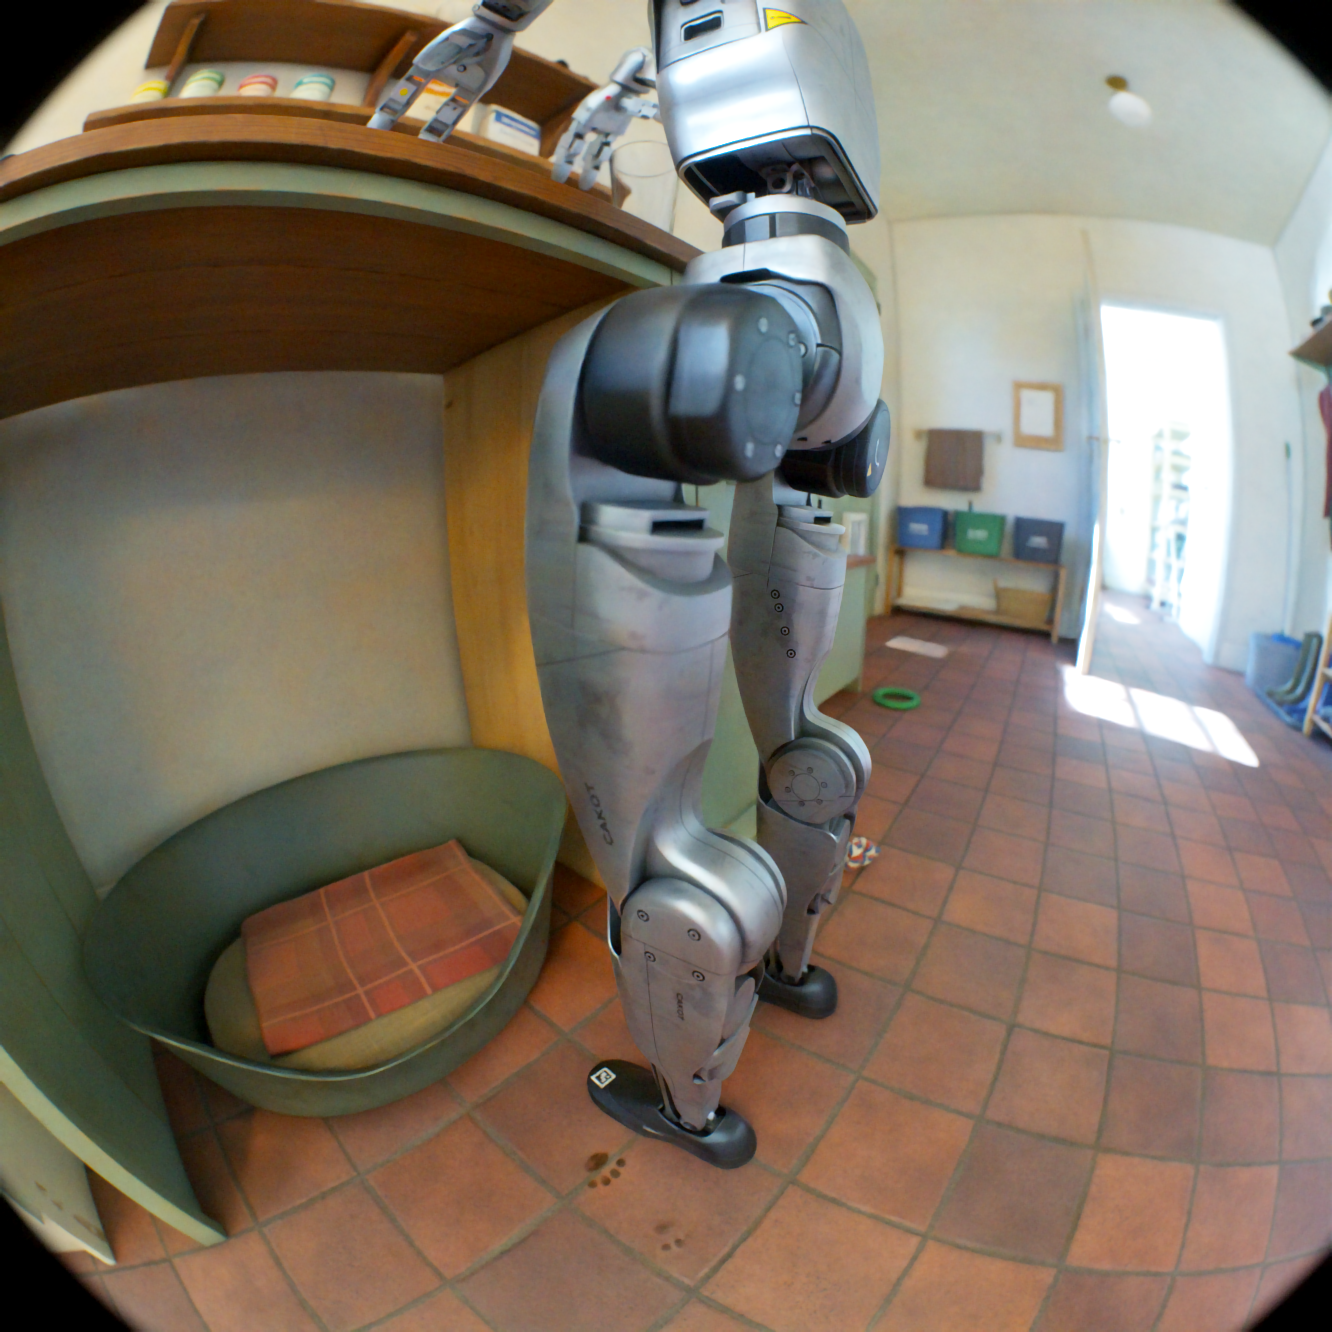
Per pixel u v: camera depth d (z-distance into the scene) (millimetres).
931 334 2570
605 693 257
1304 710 1208
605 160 504
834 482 403
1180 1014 423
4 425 204
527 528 252
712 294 192
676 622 240
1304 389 1163
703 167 262
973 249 2207
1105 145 1029
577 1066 508
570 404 212
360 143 178
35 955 170
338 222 257
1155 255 1525
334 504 717
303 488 666
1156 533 4229
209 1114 293
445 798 821
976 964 626
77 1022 188
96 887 418
